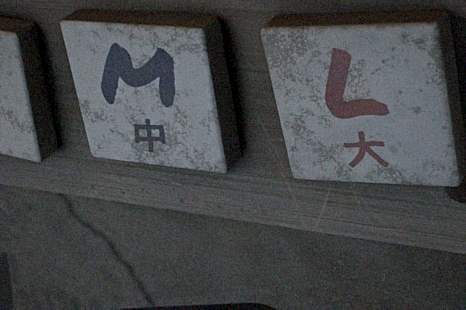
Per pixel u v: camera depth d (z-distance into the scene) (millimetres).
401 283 1396
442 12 308
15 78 391
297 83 334
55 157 424
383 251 1381
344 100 329
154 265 1601
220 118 359
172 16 354
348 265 1422
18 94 395
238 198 390
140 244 1591
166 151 375
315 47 324
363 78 322
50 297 1762
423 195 351
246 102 365
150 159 381
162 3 359
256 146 373
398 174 334
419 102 317
